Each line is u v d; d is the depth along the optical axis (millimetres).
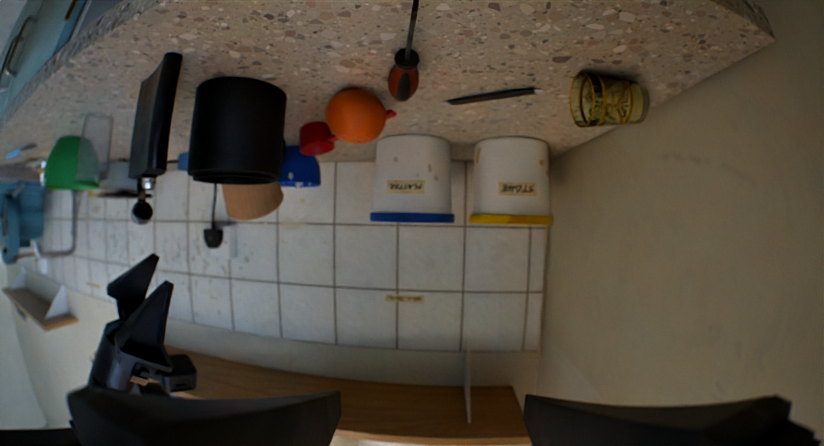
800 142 108
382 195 502
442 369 738
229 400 60
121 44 152
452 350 720
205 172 257
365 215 727
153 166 189
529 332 706
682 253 264
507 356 726
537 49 213
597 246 467
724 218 204
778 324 128
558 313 624
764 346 138
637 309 342
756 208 164
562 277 616
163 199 771
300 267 741
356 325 735
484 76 271
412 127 450
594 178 479
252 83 261
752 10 99
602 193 452
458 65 252
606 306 425
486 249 709
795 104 105
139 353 213
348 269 733
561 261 626
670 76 213
